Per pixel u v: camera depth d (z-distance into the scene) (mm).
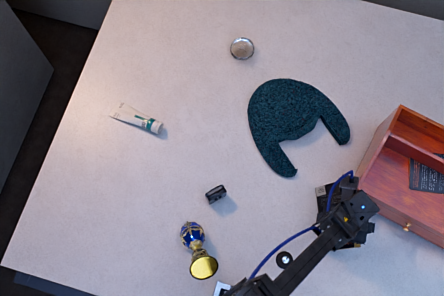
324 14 1482
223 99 1389
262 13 1481
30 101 2200
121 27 1462
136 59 1428
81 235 1263
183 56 1432
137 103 1383
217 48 1442
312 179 1317
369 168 1187
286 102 1358
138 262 1243
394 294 1223
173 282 1228
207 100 1388
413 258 1252
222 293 1146
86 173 1316
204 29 1462
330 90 1401
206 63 1426
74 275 1231
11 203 2154
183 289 1223
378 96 1397
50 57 2386
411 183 1214
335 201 1233
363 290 1226
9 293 2033
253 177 1317
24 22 2448
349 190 1115
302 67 1424
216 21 1471
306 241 1263
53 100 2313
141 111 1375
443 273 1241
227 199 1297
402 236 1270
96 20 2328
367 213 1028
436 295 1223
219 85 1403
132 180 1311
